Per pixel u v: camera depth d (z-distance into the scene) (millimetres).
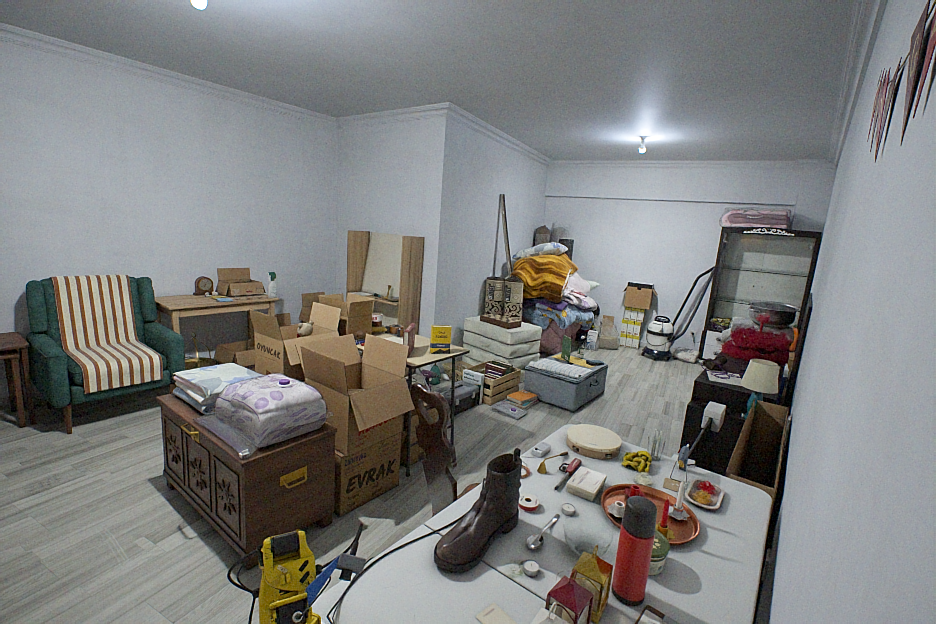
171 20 2562
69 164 3228
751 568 1106
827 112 3323
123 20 2614
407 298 4247
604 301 6556
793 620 606
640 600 963
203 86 3786
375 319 3313
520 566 1055
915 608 206
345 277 5116
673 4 1980
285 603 555
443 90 3500
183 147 3776
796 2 1890
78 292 3200
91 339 3249
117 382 2988
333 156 4926
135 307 3479
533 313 5508
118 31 2790
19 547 1934
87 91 3238
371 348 2634
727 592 1023
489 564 1057
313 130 4686
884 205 593
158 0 2322
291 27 2533
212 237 4080
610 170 6215
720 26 2146
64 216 3255
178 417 2159
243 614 1695
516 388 4189
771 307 4000
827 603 406
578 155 5896
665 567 1087
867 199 836
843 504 431
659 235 6096
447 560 1014
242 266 4341
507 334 4321
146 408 3331
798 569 671
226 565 1922
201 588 1797
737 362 3468
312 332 2951
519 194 5796
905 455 270
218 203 4071
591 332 6022
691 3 1960
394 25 2406
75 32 2862
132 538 2035
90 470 2520
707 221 5809
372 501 2434
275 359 2560
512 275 5180
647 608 958
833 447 581
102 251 3464
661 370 5327
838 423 583
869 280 582
